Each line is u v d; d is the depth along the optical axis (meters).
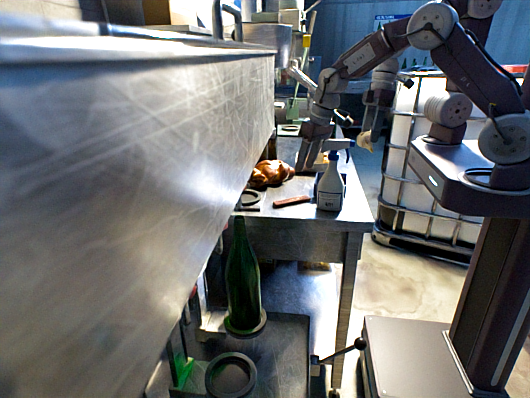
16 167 0.087
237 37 0.399
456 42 0.674
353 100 5.850
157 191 0.169
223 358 0.748
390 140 2.227
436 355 1.244
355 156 4.430
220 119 0.282
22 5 0.585
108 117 0.125
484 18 0.902
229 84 0.307
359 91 5.042
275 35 1.338
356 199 1.102
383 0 5.158
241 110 0.366
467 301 1.163
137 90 0.145
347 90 5.060
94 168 0.118
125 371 0.146
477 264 1.108
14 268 0.088
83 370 0.118
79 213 0.111
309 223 0.987
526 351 1.552
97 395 0.127
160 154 0.171
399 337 1.324
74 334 0.112
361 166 4.044
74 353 0.112
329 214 1.004
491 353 1.033
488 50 5.254
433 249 2.341
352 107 5.903
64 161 0.104
